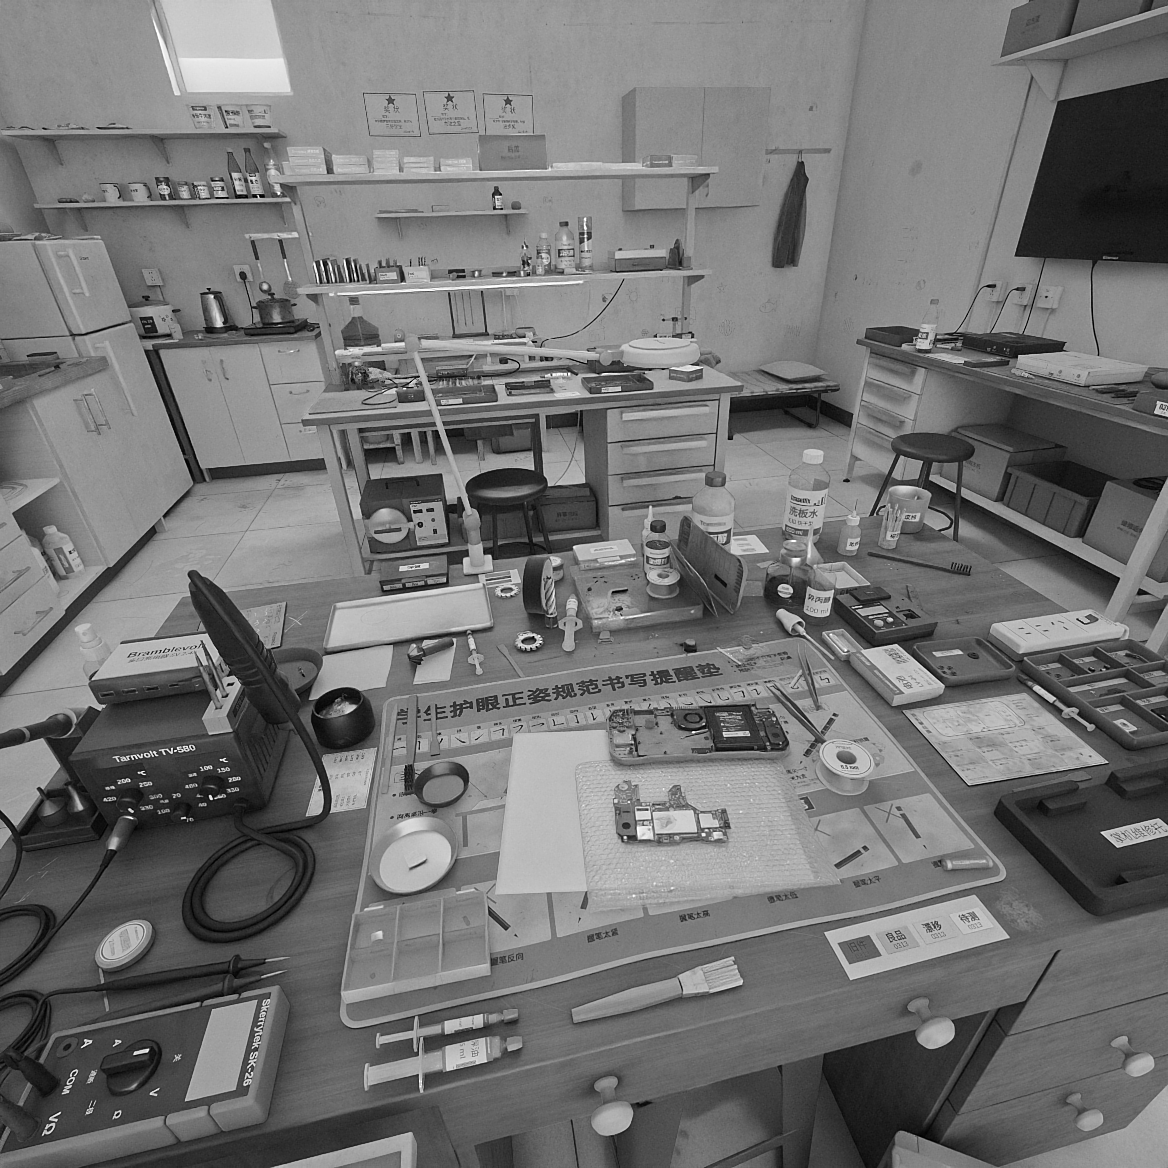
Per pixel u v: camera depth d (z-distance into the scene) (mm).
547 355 971
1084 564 2584
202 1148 422
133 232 3538
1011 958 528
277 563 2812
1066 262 2681
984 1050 683
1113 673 801
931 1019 536
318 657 869
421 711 794
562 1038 471
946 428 2922
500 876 588
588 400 2117
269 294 3588
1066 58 2549
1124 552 2208
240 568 2780
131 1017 463
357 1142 522
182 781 621
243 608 1031
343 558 2835
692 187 2357
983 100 2983
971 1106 737
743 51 3683
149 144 3367
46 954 539
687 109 3502
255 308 3579
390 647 921
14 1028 488
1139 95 2248
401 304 3982
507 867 596
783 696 798
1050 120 2672
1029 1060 697
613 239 4038
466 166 2028
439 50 3412
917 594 1006
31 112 3217
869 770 650
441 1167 578
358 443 2549
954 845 602
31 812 644
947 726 743
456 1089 450
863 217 3944
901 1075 833
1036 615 944
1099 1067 761
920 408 2843
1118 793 646
